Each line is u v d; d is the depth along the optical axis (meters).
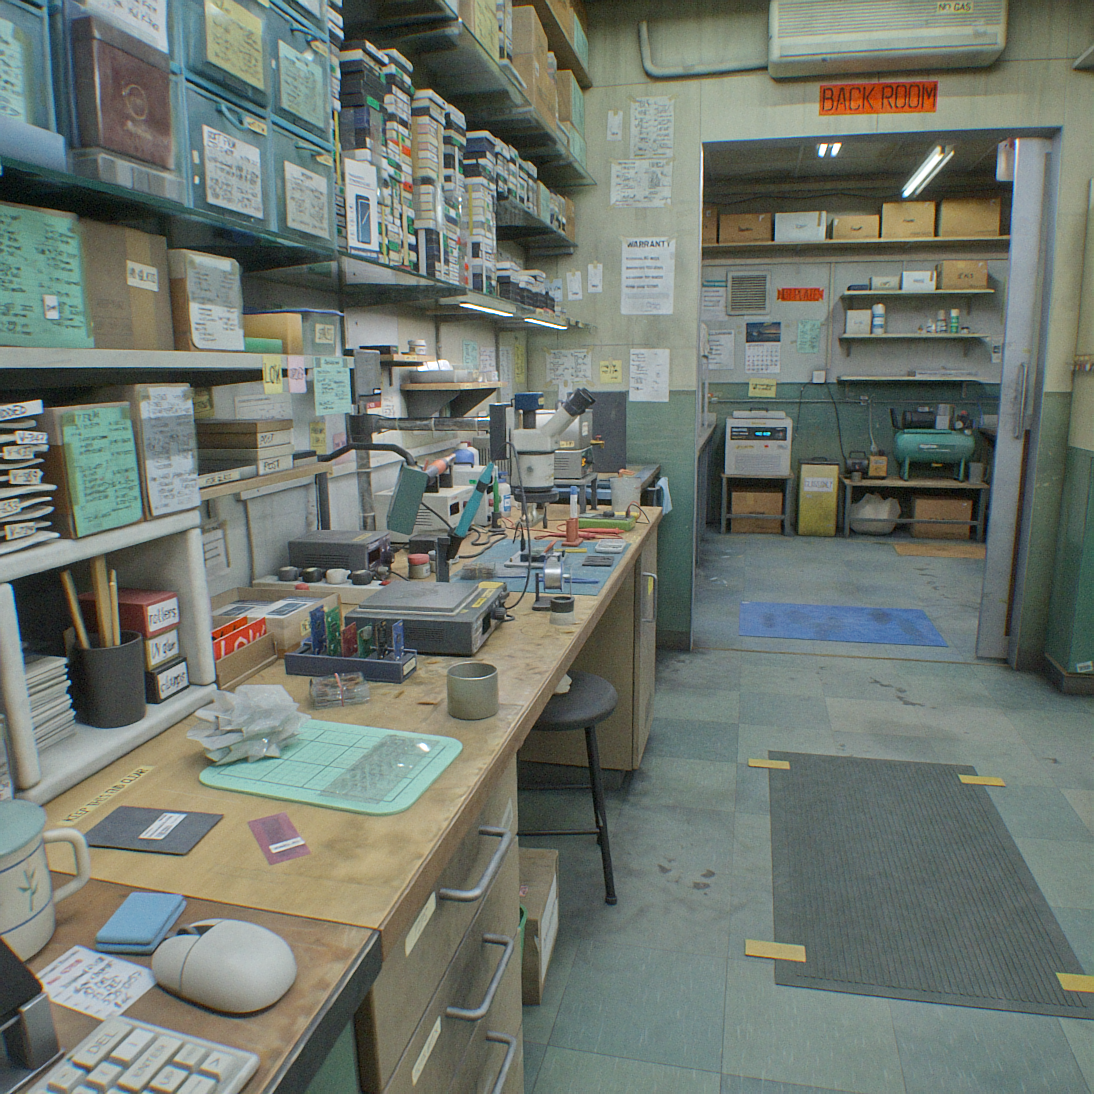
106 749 0.878
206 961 0.536
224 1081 0.463
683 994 1.584
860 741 2.684
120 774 0.865
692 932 1.768
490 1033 0.959
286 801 0.810
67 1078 0.454
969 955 1.658
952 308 6.019
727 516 6.205
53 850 0.720
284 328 1.212
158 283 0.954
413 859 0.711
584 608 1.479
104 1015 0.525
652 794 2.369
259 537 1.617
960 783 2.380
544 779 2.445
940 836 2.107
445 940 0.809
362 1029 0.654
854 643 3.666
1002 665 3.348
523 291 2.577
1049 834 2.101
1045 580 3.203
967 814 2.208
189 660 1.045
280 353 1.198
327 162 1.303
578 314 3.422
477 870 0.904
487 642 1.297
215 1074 0.463
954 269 5.711
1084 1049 1.403
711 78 3.123
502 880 1.005
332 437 1.889
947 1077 1.363
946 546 5.680
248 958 0.538
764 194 6.164
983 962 1.637
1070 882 1.893
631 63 3.178
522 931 1.399
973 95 2.927
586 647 2.321
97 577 0.908
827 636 3.757
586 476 2.452
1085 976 1.578
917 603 4.285
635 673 2.305
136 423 0.909
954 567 5.068
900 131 3.007
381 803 0.800
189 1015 0.529
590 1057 1.434
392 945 0.640
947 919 1.777
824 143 3.203
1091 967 1.608
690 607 3.559
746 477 6.108
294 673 1.159
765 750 2.635
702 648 3.629
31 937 0.569
